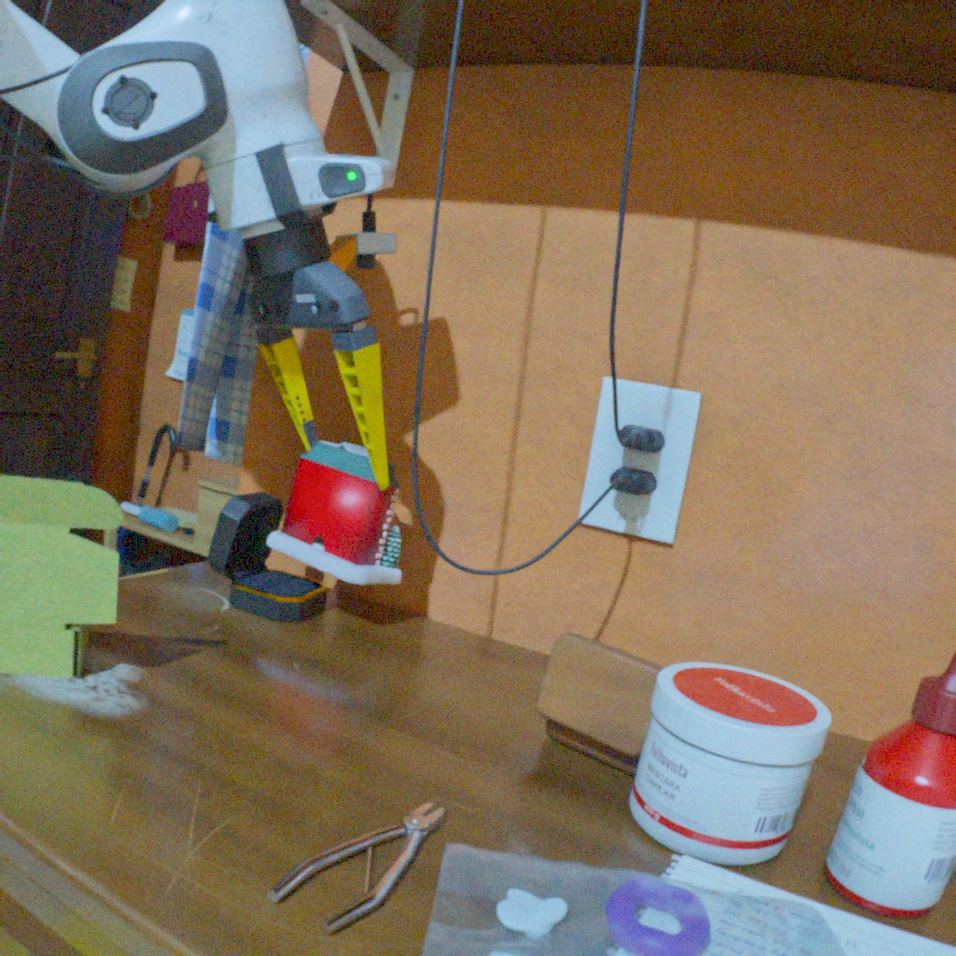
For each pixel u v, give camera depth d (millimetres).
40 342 1777
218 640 532
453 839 337
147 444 2273
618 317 605
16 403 1758
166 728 391
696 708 340
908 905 290
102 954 285
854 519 534
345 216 710
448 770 403
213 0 431
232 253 863
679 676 381
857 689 537
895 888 292
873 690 532
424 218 674
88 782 323
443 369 675
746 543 571
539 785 400
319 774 376
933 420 503
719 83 552
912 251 500
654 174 582
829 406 537
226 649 518
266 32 449
